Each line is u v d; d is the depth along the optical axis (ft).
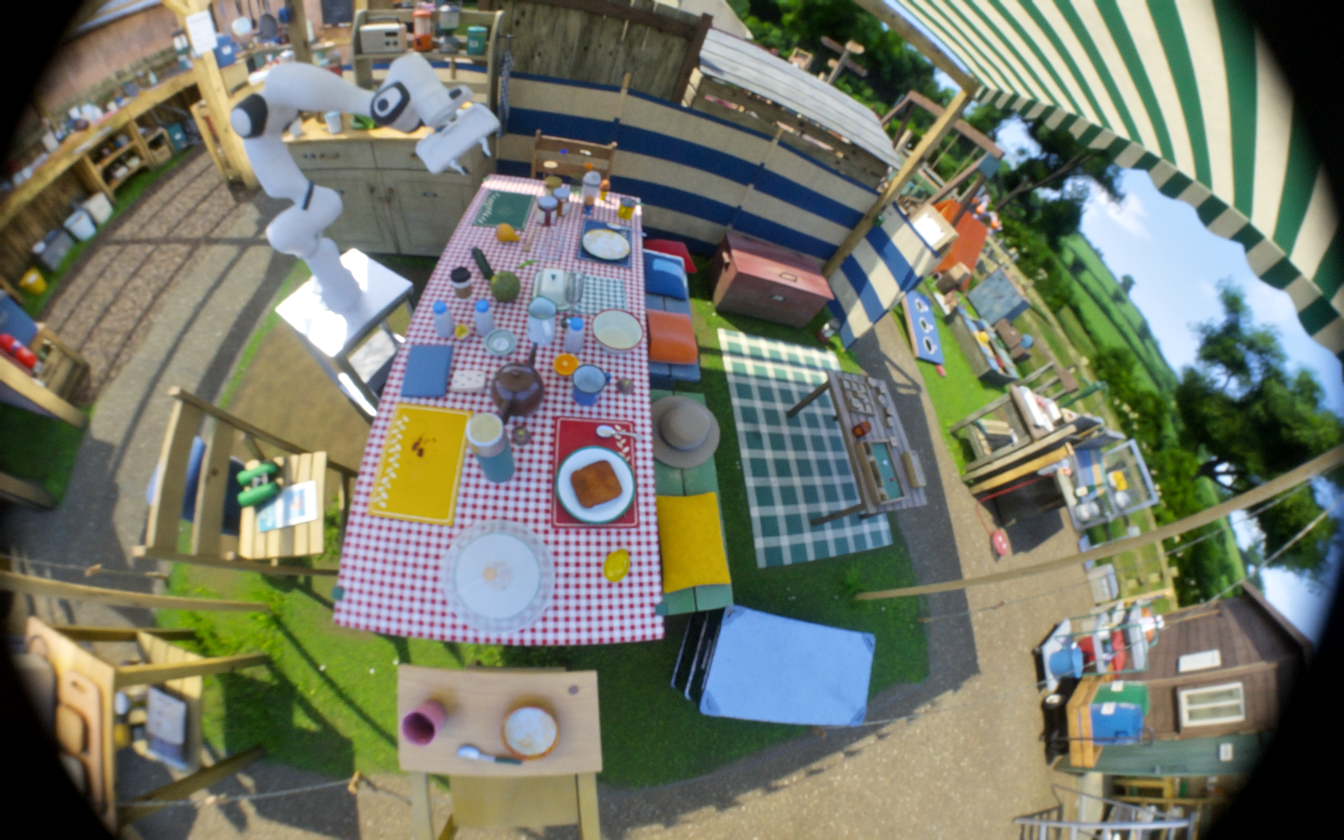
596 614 2.291
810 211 7.536
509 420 2.828
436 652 3.365
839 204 7.320
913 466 5.232
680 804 3.106
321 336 2.809
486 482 2.519
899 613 5.532
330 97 1.497
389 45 3.251
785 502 6.050
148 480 2.370
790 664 3.575
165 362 3.165
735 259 7.036
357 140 3.749
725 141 6.202
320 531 2.516
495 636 1.997
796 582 5.334
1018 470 6.732
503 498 2.504
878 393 6.126
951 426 8.982
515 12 3.872
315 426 4.090
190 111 5.046
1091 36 0.915
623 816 2.866
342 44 7.161
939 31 3.025
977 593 6.351
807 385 7.783
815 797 3.416
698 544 3.565
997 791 3.589
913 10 2.881
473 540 2.227
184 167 4.977
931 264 6.225
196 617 2.047
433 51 3.664
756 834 2.976
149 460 2.483
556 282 3.493
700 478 4.170
